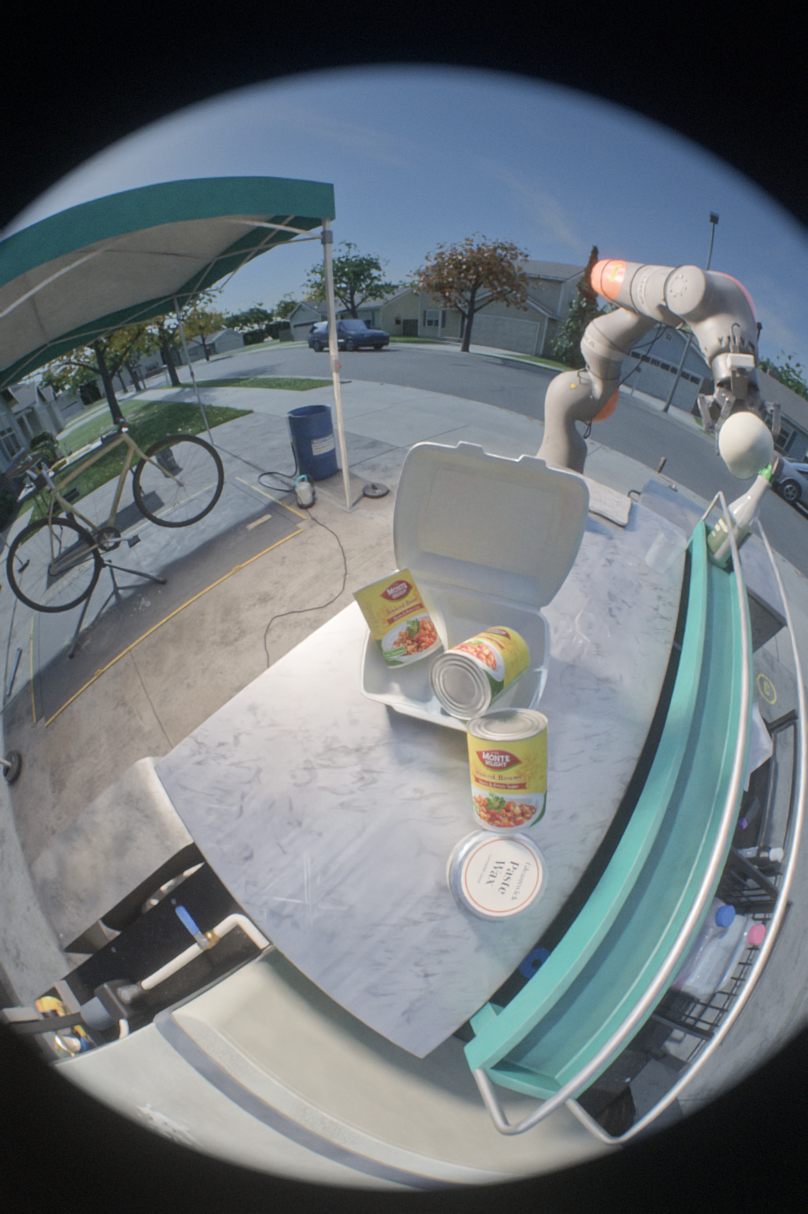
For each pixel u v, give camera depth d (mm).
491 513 364
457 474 339
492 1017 146
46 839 723
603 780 315
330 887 251
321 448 2315
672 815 249
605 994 138
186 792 297
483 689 293
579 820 289
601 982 149
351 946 213
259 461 2887
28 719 1081
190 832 269
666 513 814
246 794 305
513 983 372
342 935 220
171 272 1188
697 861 207
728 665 369
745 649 225
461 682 311
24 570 1996
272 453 3008
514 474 313
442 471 342
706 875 115
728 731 300
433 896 248
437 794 315
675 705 324
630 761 327
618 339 512
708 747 292
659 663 416
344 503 2286
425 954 209
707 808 245
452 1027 153
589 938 163
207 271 1270
